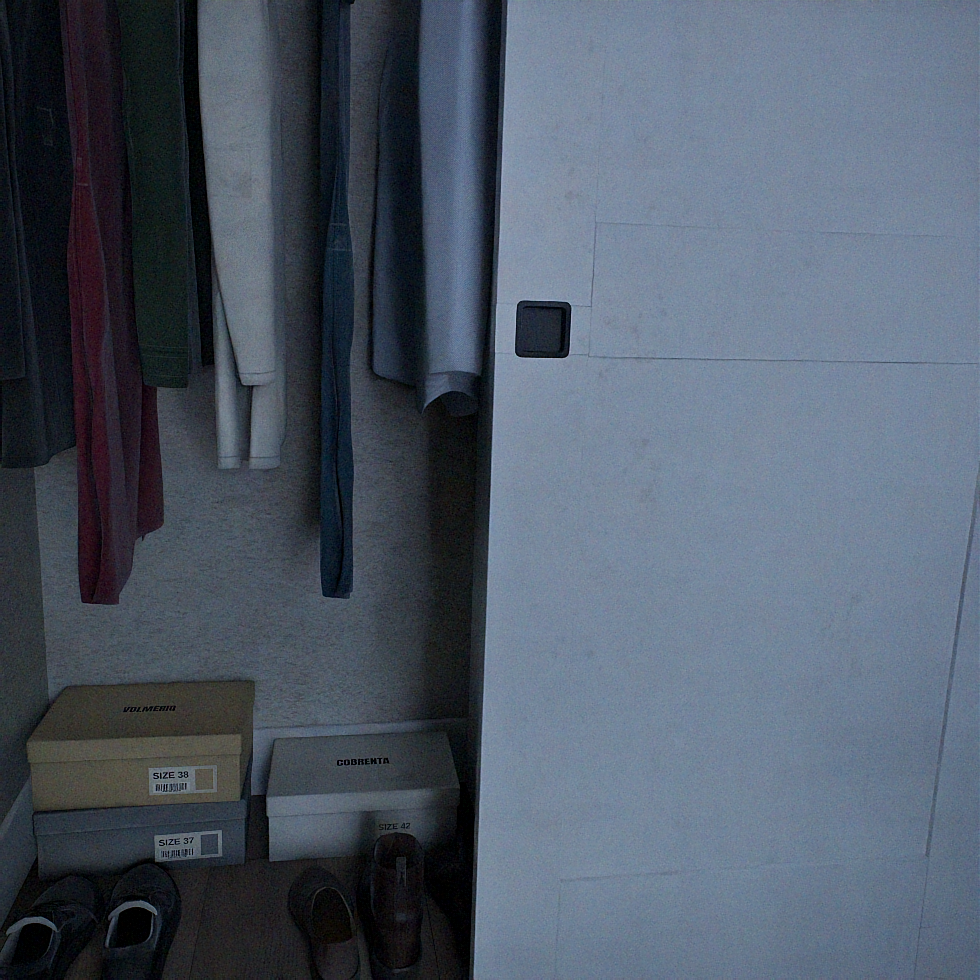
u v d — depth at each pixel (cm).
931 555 126.3
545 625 118.2
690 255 111.4
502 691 119.1
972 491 125.3
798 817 131.5
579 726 122.8
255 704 189.5
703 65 107.9
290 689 190.1
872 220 115.1
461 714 197.7
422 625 192.1
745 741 127.5
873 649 127.9
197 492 178.8
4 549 156.9
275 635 187.3
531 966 128.2
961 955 140.1
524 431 112.4
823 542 123.2
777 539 122.0
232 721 168.4
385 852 148.4
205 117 115.8
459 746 197.6
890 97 112.3
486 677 118.3
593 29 104.2
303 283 174.1
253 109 116.8
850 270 115.2
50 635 179.8
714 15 106.9
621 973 130.9
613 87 106.7
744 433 118.1
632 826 127.3
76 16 116.4
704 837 129.6
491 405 112.2
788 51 109.2
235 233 119.6
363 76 168.5
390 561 188.1
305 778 174.9
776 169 111.8
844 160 113.0
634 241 109.9
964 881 137.5
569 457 114.1
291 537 183.7
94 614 180.4
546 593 117.3
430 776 177.0
